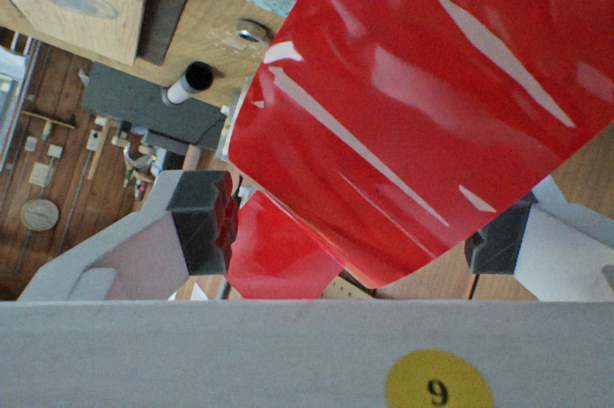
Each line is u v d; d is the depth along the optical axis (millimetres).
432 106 66
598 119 60
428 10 62
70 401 54
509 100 62
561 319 58
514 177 65
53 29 688
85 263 83
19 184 4555
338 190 81
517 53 61
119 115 1639
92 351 59
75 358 58
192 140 1729
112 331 61
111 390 54
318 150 78
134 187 4762
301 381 53
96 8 487
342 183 80
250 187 1238
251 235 172
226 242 105
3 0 726
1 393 55
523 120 63
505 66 62
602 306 59
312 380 53
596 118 60
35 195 4611
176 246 100
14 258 4624
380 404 50
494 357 54
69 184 4693
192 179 104
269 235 171
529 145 63
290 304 63
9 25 947
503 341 55
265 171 92
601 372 52
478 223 70
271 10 395
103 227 4845
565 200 89
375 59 67
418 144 69
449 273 545
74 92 4606
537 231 90
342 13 66
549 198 90
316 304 63
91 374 56
